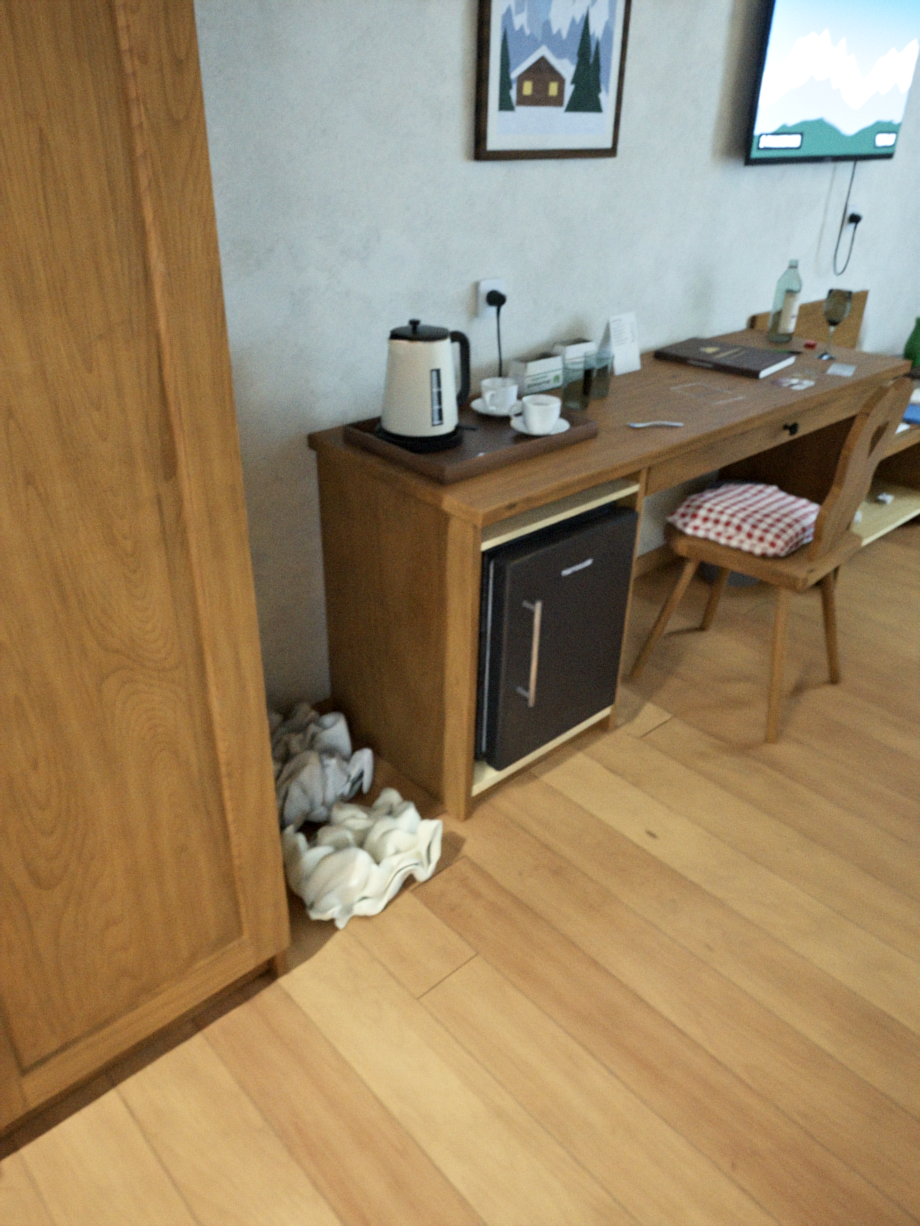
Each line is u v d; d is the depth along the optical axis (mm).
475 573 1692
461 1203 1303
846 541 2252
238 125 1576
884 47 2749
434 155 1874
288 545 2000
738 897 1821
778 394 2266
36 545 1002
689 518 2243
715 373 2427
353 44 1663
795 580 2084
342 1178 1329
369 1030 1541
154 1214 1280
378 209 1832
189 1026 1538
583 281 2328
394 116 1777
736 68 2420
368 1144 1373
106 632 1102
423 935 1718
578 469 1768
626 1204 1308
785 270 2970
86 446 998
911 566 3165
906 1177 1352
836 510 2067
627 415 2081
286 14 1560
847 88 2696
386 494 1804
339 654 2159
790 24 2400
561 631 1892
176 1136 1376
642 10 2114
